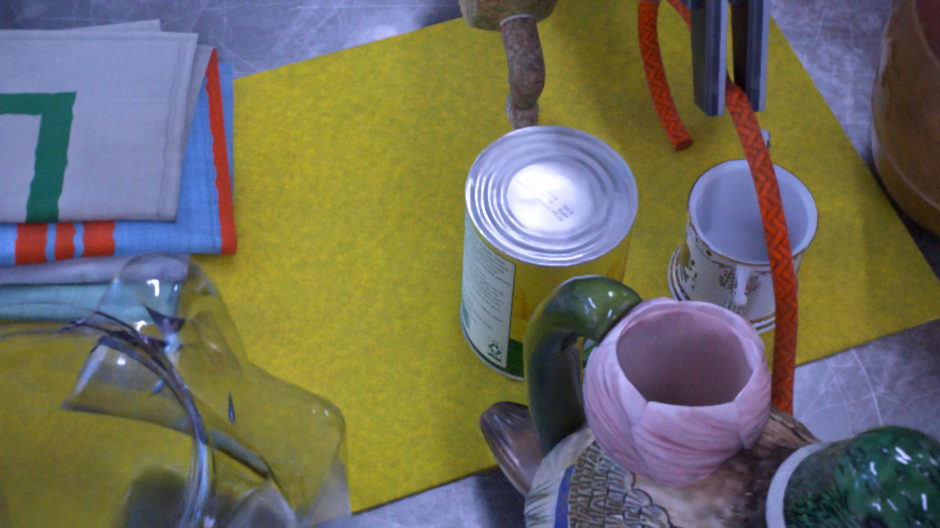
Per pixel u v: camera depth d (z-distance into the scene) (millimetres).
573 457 681
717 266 801
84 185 856
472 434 805
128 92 892
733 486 605
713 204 839
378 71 925
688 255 820
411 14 951
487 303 783
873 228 876
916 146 817
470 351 830
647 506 625
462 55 933
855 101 925
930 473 526
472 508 787
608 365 608
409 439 803
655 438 595
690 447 596
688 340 644
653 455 602
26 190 854
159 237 839
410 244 864
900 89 812
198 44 936
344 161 891
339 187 882
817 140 906
